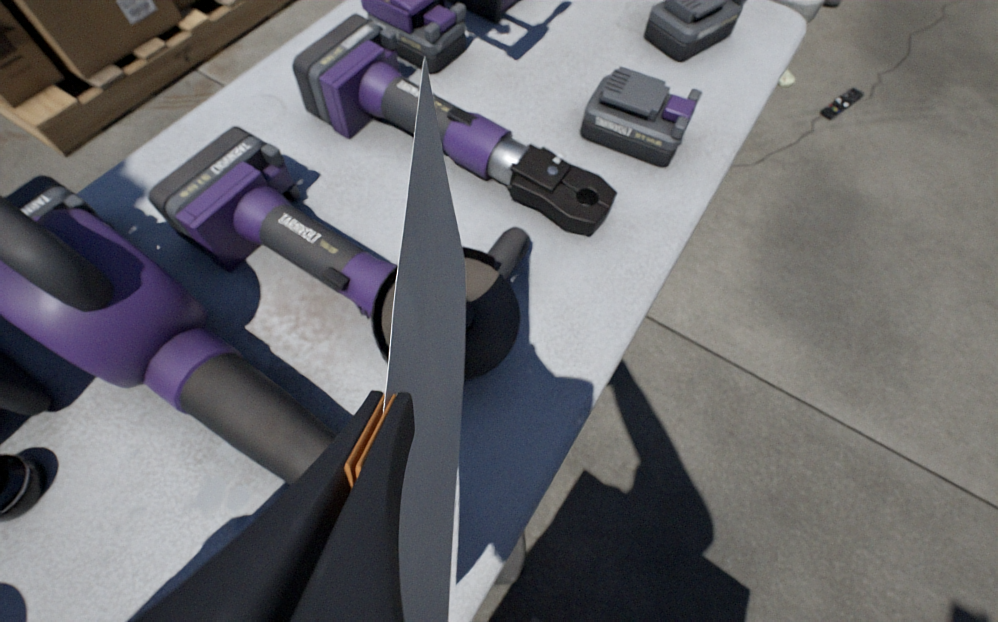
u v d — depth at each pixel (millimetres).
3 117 1629
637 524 1092
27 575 380
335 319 490
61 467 417
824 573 1055
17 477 389
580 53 696
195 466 421
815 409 1231
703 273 1409
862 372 1277
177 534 396
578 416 450
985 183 1601
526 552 1060
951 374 1281
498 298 417
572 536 1077
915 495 1136
